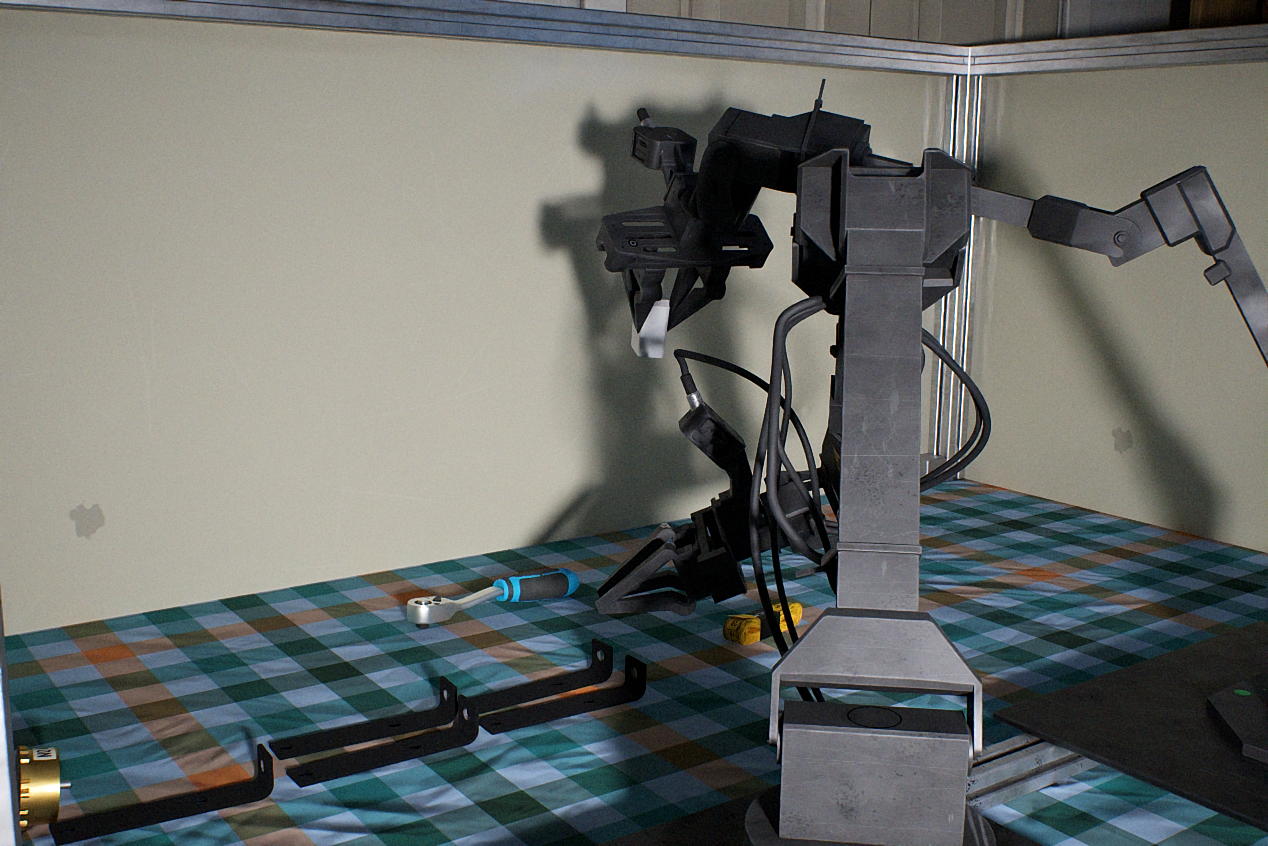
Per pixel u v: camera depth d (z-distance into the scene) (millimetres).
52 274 1233
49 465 1257
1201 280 1631
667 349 1662
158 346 1300
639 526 1679
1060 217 948
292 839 886
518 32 1430
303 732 1055
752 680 1176
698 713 1103
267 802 937
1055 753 975
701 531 1056
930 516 1747
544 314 1550
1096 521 1732
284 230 1355
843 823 650
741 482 1041
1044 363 1833
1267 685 1054
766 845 648
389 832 898
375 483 1458
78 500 1278
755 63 1672
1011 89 1833
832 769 646
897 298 713
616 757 1018
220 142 1304
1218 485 1639
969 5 2024
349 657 1218
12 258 1211
